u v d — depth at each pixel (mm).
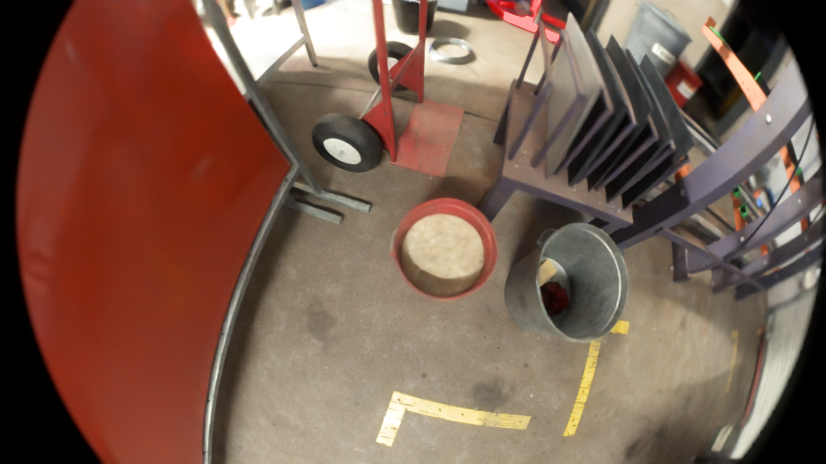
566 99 464
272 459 457
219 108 334
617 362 617
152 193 236
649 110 291
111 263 157
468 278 595
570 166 558
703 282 709
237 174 438
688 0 560
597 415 537
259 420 523
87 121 81
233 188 437
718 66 1381
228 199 429
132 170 187
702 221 692
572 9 1634
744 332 490
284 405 563
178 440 202
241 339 639
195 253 356
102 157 125
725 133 1196
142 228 223
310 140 963
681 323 641
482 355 661
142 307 218
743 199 355
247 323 665
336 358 646
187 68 230
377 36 454
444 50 1249
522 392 606
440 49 1252
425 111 1025
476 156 942
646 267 762
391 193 869
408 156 927
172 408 230
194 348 347
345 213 836
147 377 190
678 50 802
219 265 432
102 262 138
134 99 155
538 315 505
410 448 531
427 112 1023
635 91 335
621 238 665
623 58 369
